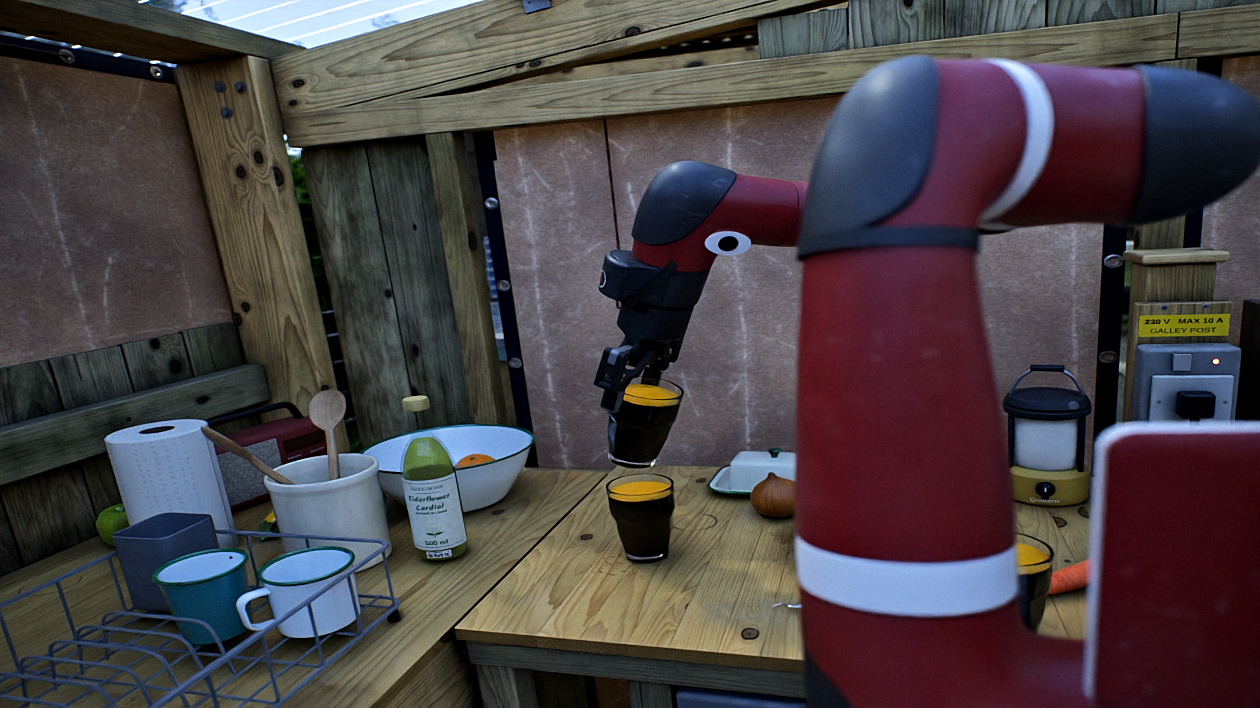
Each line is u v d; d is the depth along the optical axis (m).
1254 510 0.299
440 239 1.391
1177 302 1.012
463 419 1.484
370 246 1.431
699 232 0.775
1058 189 0.398
